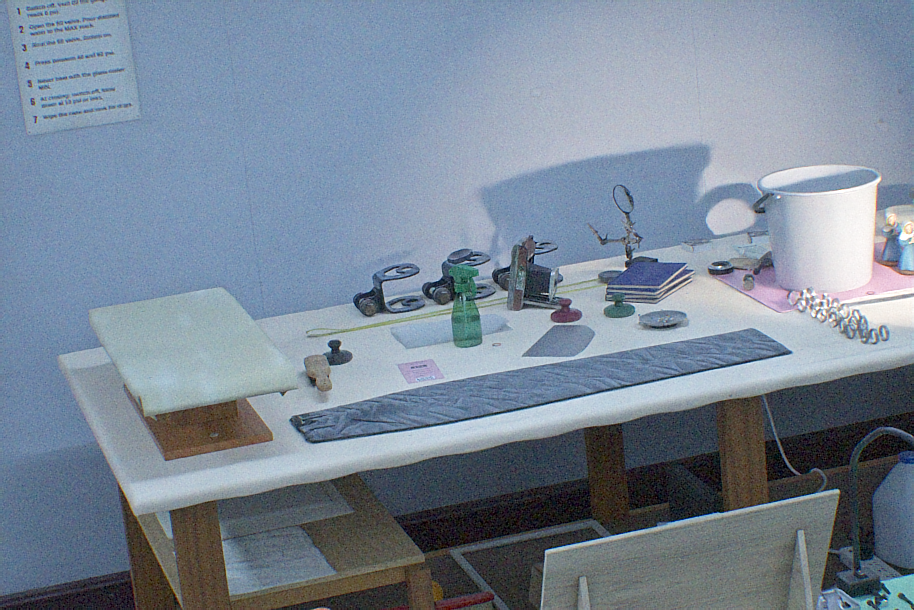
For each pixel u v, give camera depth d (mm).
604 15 5868
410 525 6034
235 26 5592
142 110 5574
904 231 5215
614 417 4538
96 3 5474
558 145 5917
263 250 5752
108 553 5826
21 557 5760
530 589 5042
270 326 5352
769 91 6057
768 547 3244
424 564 4618
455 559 5523
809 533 3252
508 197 5912
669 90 5971
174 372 4466
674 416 6209
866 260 5157
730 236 5732
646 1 5892
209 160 5654
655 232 6059
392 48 5723
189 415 4623
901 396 6405
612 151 5966
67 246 5601
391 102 5756
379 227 5828
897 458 5903
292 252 5775
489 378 4763
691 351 4806
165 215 5655
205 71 5597
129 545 5332
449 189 5858
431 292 5422
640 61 5928
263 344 4586
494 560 5506
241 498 5032
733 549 3222
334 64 5688
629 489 6205
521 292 5253
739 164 6083
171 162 5627
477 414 4552
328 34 5665
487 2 5767
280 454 4458
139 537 5334
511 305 5269
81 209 5589
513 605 5233
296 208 5750
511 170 5896
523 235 5950
